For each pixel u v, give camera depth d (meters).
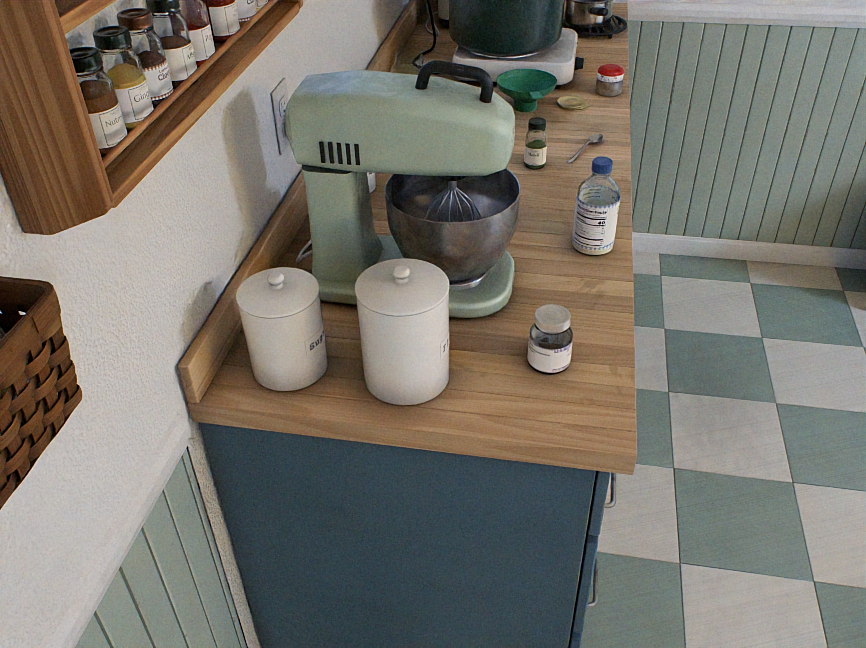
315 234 1.285
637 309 2.760
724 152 2.748
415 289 1.060
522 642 1.396
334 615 1.455
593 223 1.371
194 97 0.921
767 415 2.354
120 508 1.008
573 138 1.774
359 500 1.237
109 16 0.884
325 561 1.355
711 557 1.983
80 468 0.912
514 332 1.257
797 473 2.182
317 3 1.559
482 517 1.208
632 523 2.069
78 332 0.883
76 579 0.926
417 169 1.168
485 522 1.213
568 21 2.291
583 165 1.676
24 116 0.693
